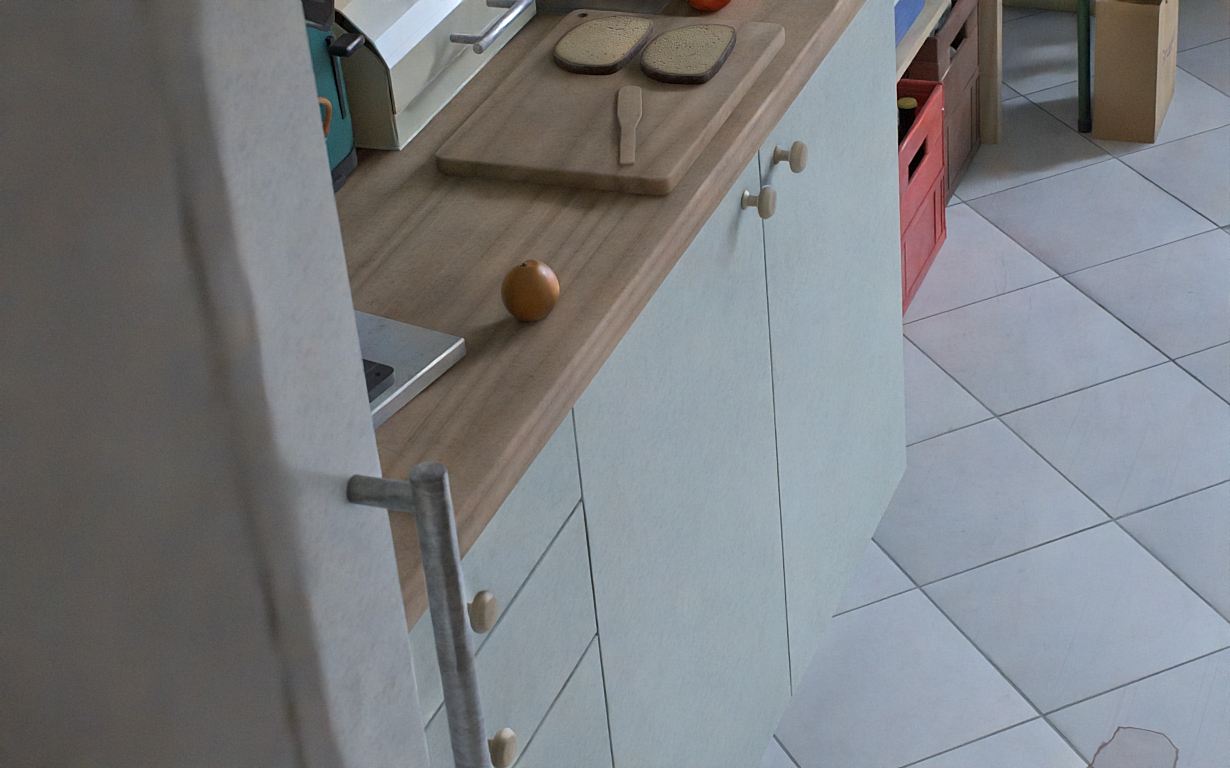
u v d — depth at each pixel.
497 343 2.001
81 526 0.355
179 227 0.370
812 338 2.700
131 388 0.363
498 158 2.257
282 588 0.417
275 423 0.407
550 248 2.135
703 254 2.312
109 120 0.349
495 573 1.934
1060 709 2.913
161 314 0.369
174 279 0.371
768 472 2.608
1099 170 4.091
